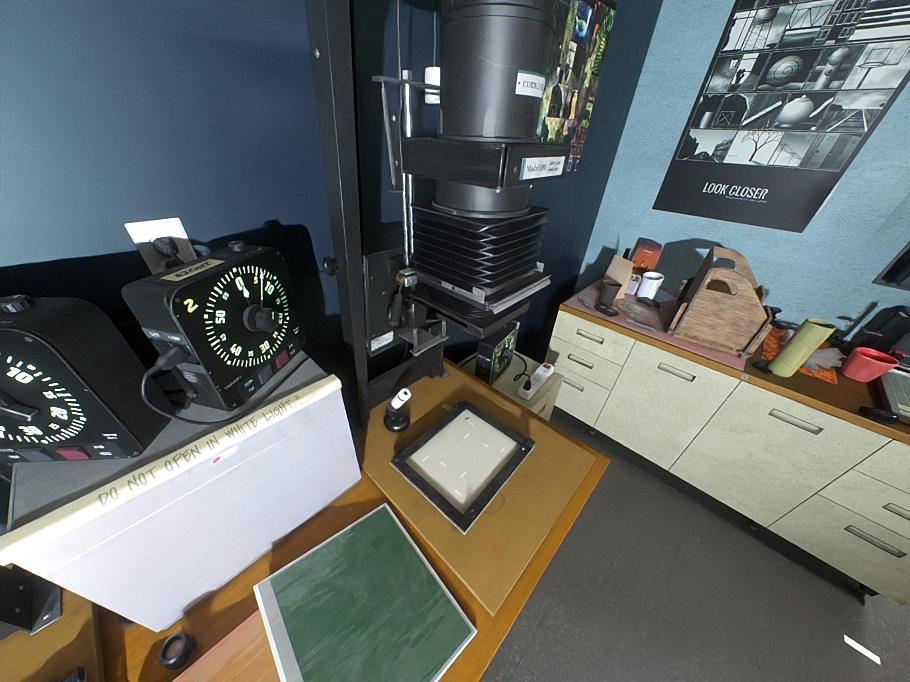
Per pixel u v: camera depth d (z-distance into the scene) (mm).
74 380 324
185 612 524
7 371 312
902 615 1161
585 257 2010
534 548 615
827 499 1124
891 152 1110
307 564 564
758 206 1386
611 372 1511
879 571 1104
